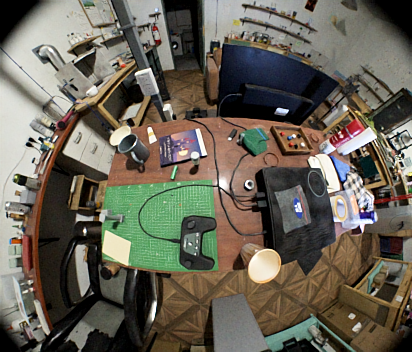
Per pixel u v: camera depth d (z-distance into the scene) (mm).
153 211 300
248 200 315
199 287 800
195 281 820
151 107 1505
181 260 234
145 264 252
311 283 741
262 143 373
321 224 236
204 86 1699
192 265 231
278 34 1002
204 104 1492
